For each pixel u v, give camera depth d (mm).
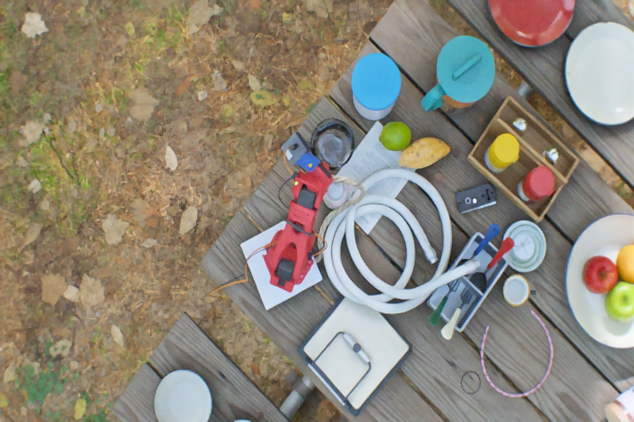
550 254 2403
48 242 3185
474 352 2390
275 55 3211
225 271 2417
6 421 3146
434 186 2420
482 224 2411
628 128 2731
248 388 2704
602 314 2387
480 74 2221
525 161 2368
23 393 3152
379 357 2369
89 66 3222
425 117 2432
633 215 2330
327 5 3217
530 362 2386
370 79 2283
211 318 3156
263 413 2699
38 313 3170
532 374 2384
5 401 3152
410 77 2443
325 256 2386
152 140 3199
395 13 2452
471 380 2386
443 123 2430
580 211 2408
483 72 2221
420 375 2389
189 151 3195
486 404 2381
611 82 2732
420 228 2396
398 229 2415
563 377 2381
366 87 2282
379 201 2404
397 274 2407
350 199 2422
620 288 2327
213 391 2706
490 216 2412
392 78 2282
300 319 2405
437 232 2412
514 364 2386
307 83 3202
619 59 2735
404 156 2389
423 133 2430
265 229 2422
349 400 2364
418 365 2391
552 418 2375
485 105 2431
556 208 2410
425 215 2416
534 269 2401
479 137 2426
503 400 2381
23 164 3205
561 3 2749
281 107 3199
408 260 2392
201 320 3157
